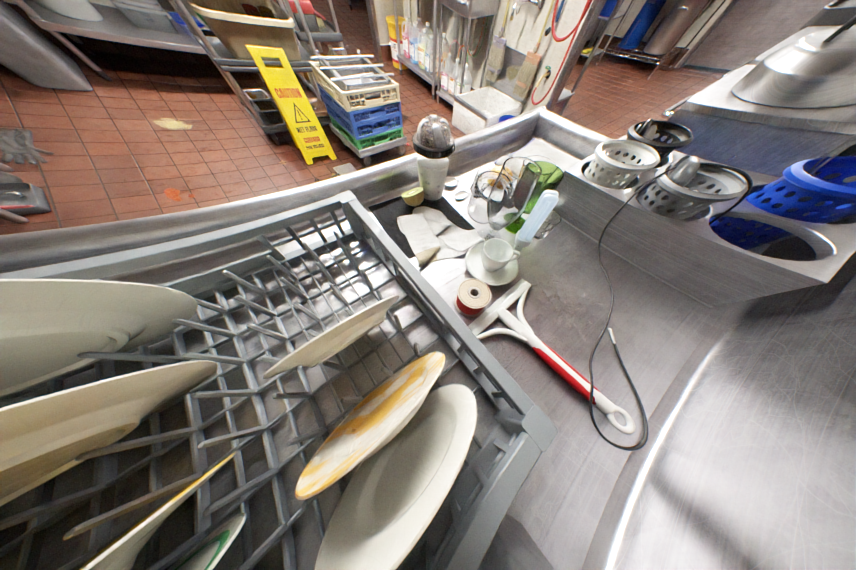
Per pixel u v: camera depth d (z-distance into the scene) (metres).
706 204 0.407
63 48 2.330
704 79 3.548
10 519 0.223
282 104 1.719
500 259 0.439
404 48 3.062
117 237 0.353
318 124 1.877
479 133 0.634
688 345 0.396
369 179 0.497
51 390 0.298
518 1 2.017
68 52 2.314
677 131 0.524
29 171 1.608
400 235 0.483
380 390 0.289
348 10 4.355
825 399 0.273
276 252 0.387
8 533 0.258
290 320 0.361
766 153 0.915
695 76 3.618
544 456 0.293
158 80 2.338
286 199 0.427
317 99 2.232
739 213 0.439
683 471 0.277
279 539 0.233
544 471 0.285
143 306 0.252
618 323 0.407
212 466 0.261
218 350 0.332
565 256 0.489
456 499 0.253
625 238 0.472
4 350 0.218
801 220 0.433
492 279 0.429
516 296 0.407
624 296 0.441
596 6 1.856
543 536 0.260
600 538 0.265
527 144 0.731
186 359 0.315
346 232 0.455
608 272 0.472
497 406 0.303
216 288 0.369
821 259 0.381
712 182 0.438
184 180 1.721
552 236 0.521
